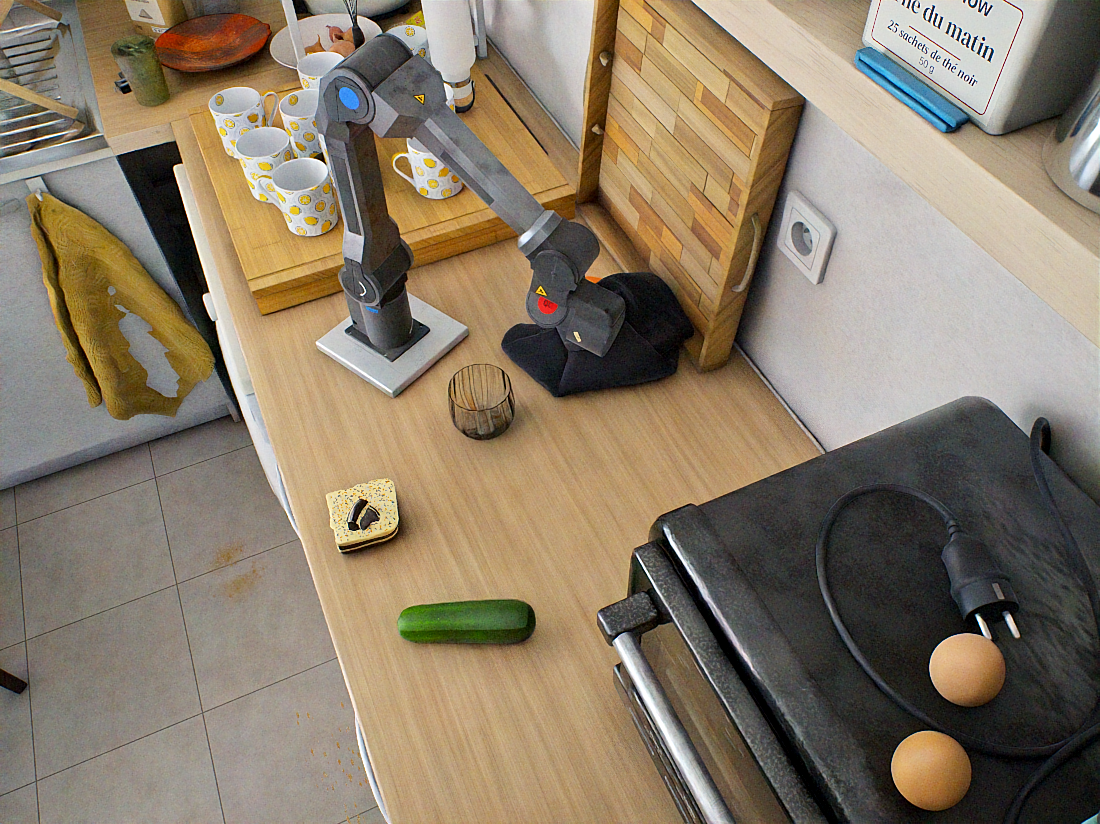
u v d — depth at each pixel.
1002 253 0.452
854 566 0.646
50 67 1.805
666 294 1.252
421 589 1.008
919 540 0.658
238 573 2.063
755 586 0.637
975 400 0.745
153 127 1.616
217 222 1.435
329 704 1.861
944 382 0.867
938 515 0.672
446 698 0.927
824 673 0.595
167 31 1.762
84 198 1.734
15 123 1.681
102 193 1.742
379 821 1.713
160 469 2.258
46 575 2.071
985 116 0.459
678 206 1.197
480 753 0.890
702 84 1.066
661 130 1.183
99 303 1.899
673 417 1.158
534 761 0.884
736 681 0.608
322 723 1.836
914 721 0.574
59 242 1.737
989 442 0.714
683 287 1.245
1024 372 0.767
